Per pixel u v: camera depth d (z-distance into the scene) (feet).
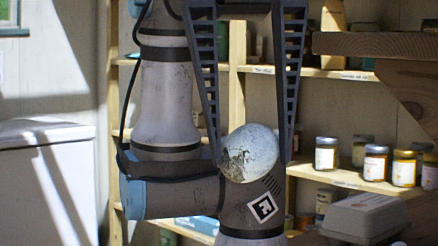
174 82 2.431
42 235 9.018
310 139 7.850
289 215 7.675
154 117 2.463
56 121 10.025
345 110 7.390
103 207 11.974
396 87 1.884
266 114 8.408
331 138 6.513
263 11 2.475
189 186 2.512
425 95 1.806
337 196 7.584
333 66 6.317
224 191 2.564
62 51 11.206
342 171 6.564
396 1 6.696
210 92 1.531
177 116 2.470
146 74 2.449
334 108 7.516
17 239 8.746
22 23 10.611
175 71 2.422
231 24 7.200
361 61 6.751
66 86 11.340
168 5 1.978
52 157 9.021
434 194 4.696
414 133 6.675
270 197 2.631
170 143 2.441
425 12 6.425
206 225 8.009
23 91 10.774
